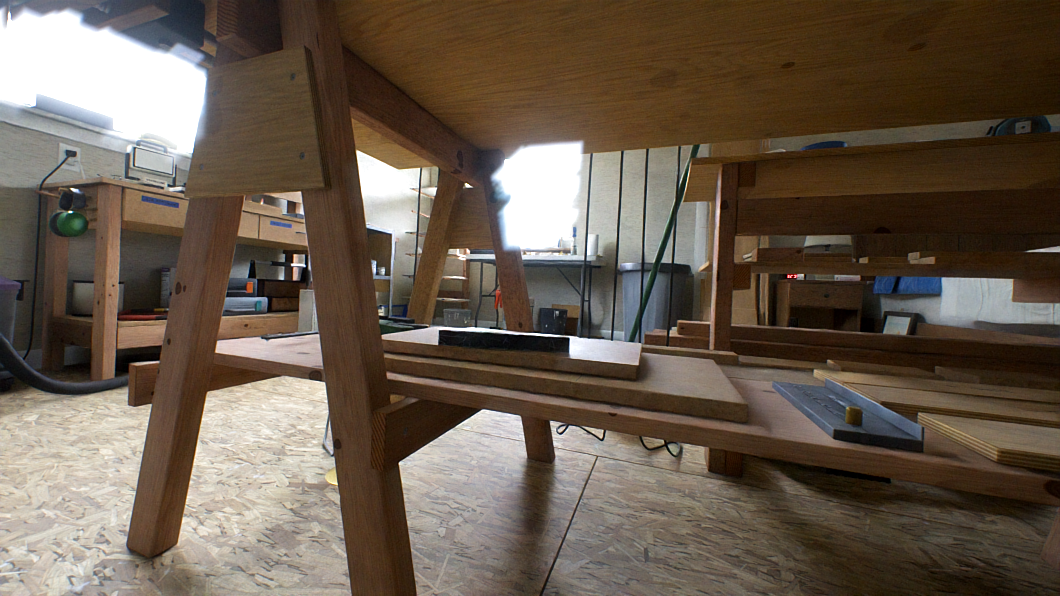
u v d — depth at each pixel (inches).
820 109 29.67
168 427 22.63
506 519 28.73
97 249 59.85
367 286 18.68
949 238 109.08
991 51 22.15
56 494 29.35
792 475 38.11
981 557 26.78
